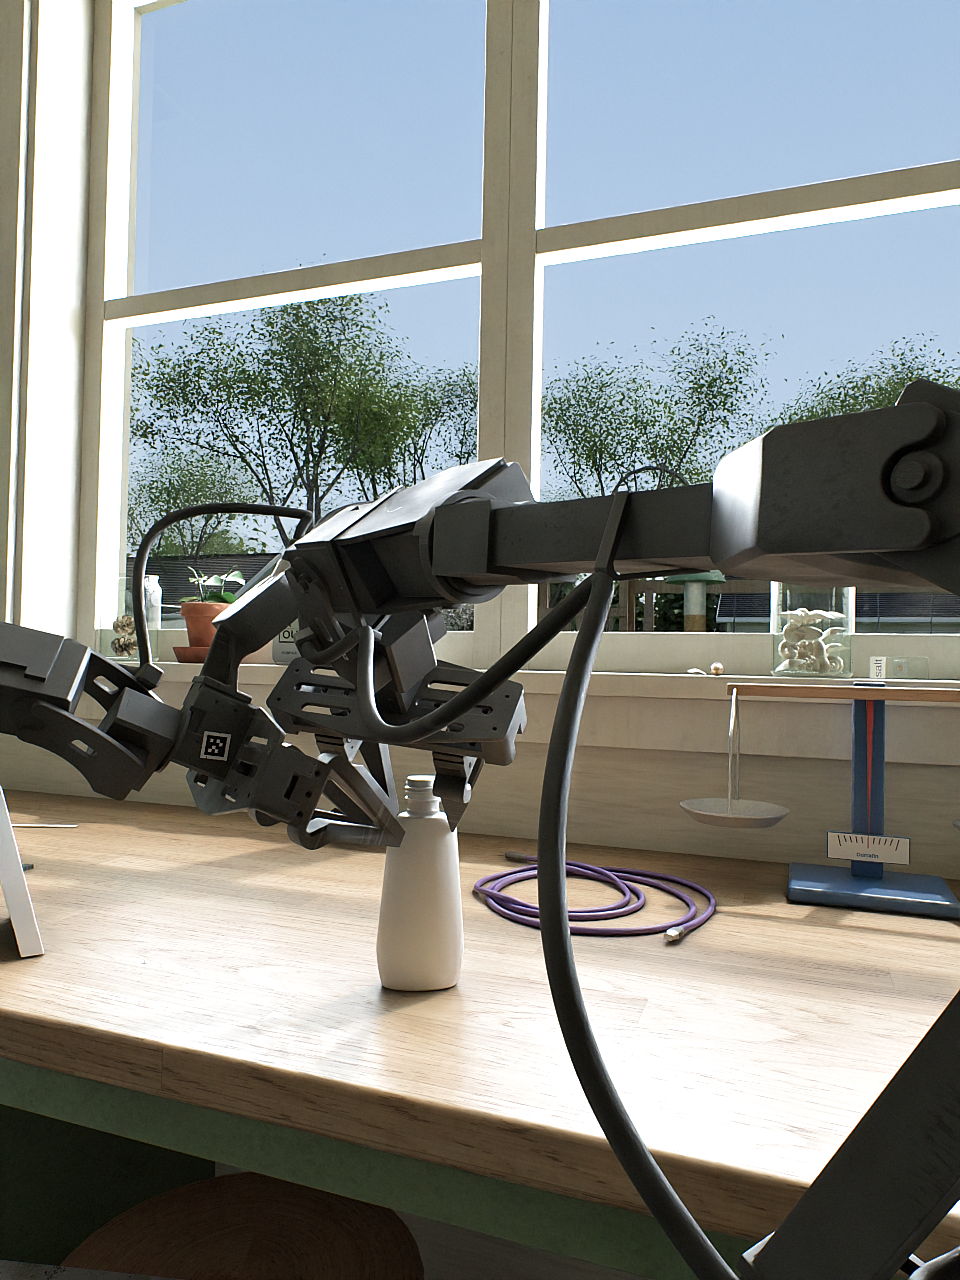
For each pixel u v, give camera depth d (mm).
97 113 1451
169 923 678
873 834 812
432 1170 455
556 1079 436
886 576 216
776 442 183
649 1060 459
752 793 951
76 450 1436
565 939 192
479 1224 445
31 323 1349
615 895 787
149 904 729
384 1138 418
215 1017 503
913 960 627
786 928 698
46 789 1310
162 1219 776
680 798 978
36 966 579
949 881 865
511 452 1176
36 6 1357
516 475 366
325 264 1290
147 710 472
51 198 1382
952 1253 221
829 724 913
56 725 434
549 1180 389
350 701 497
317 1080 433
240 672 1156
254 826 1075
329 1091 429
